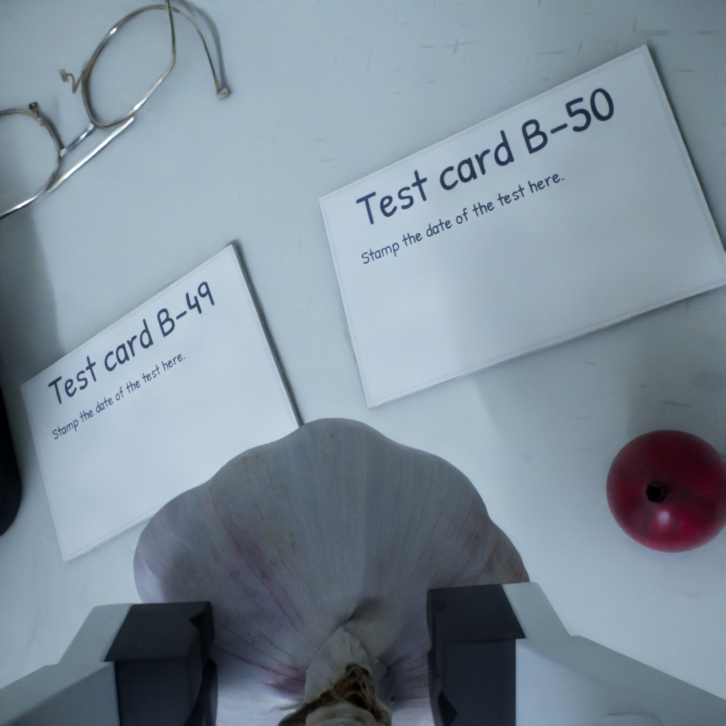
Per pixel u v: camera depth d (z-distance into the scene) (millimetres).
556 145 196
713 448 159
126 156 263
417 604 111
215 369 232
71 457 252
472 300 200
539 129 198
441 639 95
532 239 195
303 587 109
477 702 94
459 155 207
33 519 258
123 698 92
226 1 253
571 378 188
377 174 217
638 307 182
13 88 293
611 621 177
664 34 190
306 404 219
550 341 190
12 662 253
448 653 93
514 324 194
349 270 217
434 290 205
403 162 214
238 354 229
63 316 265
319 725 80
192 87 254
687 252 179
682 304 180
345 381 215
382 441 123
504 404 194
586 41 198
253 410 224
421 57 219
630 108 189
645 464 156
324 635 109
